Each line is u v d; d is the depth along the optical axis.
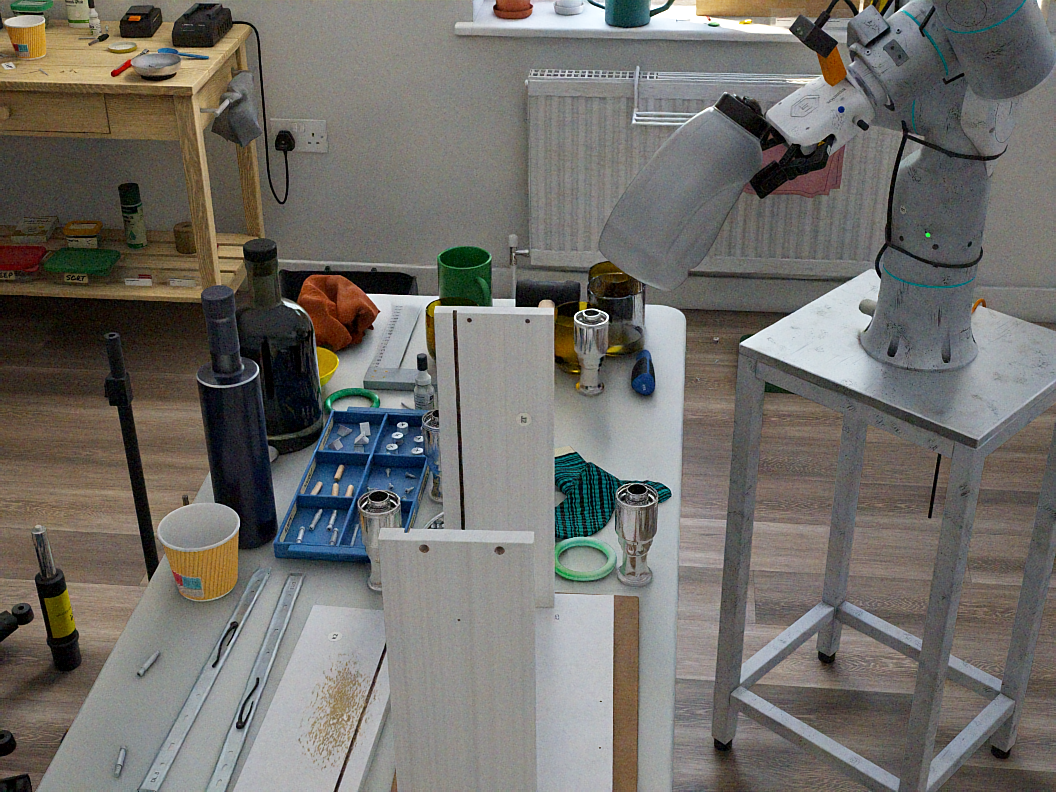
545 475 1.469
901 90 1.705
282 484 1.808
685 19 3.503
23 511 3.060
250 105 3.373
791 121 1.734
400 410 1.917
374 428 1.913
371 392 1.982
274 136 3.721
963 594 2.781
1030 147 3.526
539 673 1.464
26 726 2.500
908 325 1.960
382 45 3.576
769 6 3.514
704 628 2.702
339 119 3.687
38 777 2.396
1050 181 3.564
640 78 3.453
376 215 3.812
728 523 2.202
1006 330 2.070
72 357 3.643
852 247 3.611
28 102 3.258
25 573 2.874
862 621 2.509
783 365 2.004
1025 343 2.035
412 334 2.149
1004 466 3.163
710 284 3.788
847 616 2.530
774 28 3.441
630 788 1.352
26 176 3.868
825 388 1.969
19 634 2.712
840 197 3.542
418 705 1.146
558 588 1.620
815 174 3.360
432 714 1.150
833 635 2.575
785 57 3.480
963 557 1.930
